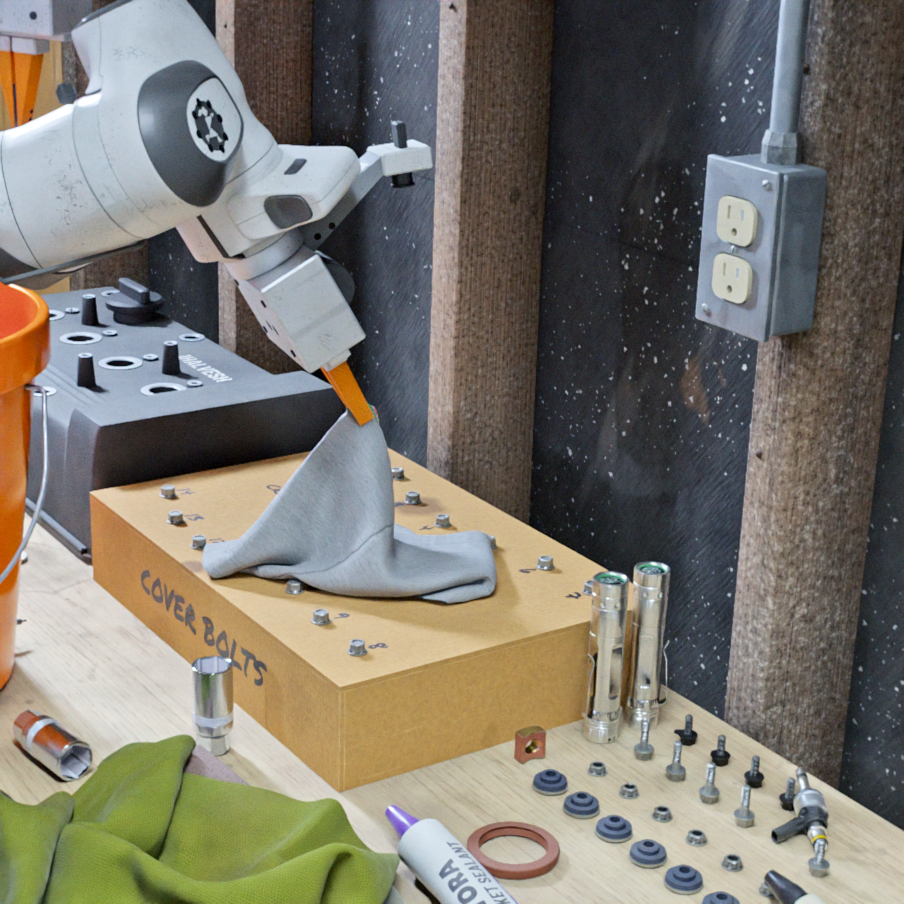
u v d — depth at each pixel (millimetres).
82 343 1795
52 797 1133
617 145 1486
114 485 1523
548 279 1591
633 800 1209
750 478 1281
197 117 1118
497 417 1621
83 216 1123
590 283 1543
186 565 1355
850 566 1317
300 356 1247
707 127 1393
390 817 1132
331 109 1855
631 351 1513
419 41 1701
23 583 1505
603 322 1537
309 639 1244
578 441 1594
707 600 1483
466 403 1597
